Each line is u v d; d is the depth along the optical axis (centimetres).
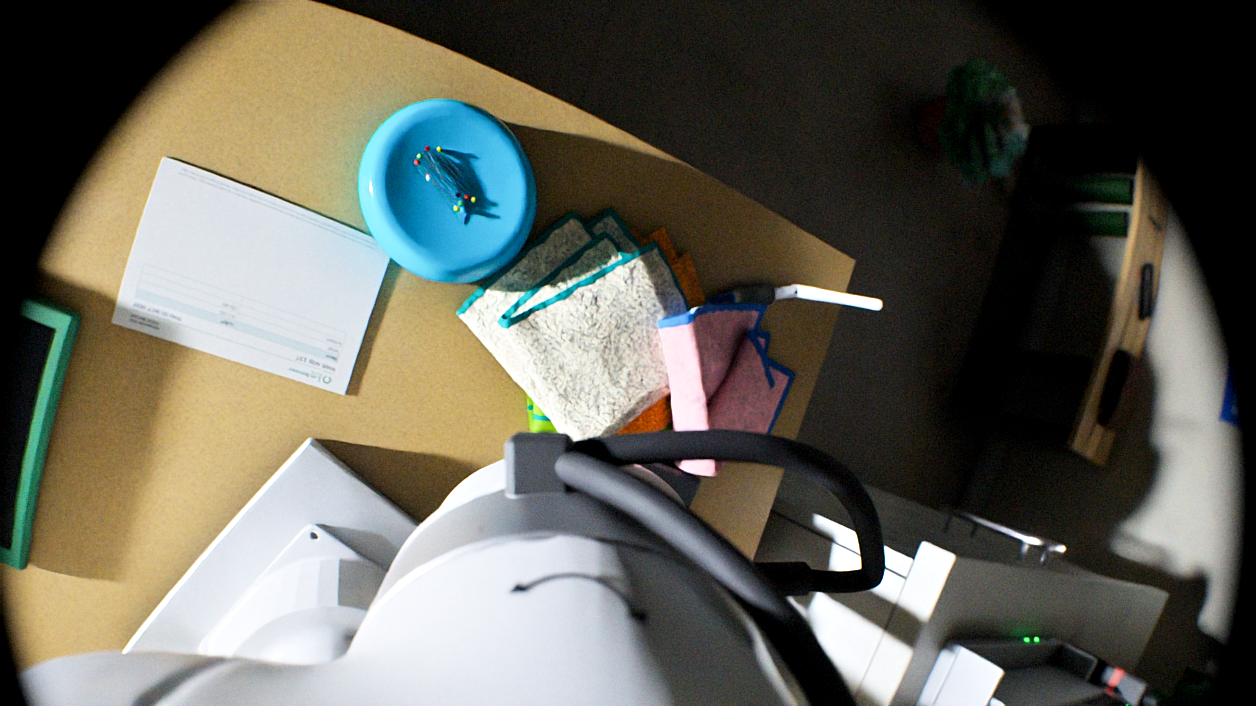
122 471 31.5
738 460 10.1
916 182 145.2
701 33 107.6
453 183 32.4
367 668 6.0
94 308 28.1
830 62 122.3
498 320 36.9
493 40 92.4
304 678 5.8
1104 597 68.9
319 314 34.0
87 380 29.1
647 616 6.7
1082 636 69.3
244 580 35.5
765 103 118.9
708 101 113.3
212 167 28.7
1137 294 138.9
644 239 41.5
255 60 27.6
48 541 30.3
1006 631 56.1
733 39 110.8
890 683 49.2
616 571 7.4
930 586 47.5
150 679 5.1
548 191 37.7
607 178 39.2
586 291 37.8
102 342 28.9
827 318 52.0
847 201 137.1
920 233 151.6
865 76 127.6
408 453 39.3
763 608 7.6
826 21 118.3
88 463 30.4
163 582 34.5
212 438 33.4
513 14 92.2
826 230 137.1
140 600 34.1
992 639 54.1
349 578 35.2
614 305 38.7
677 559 8.5
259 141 29.4
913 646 48.0
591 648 6.0
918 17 128.5
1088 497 162.0
